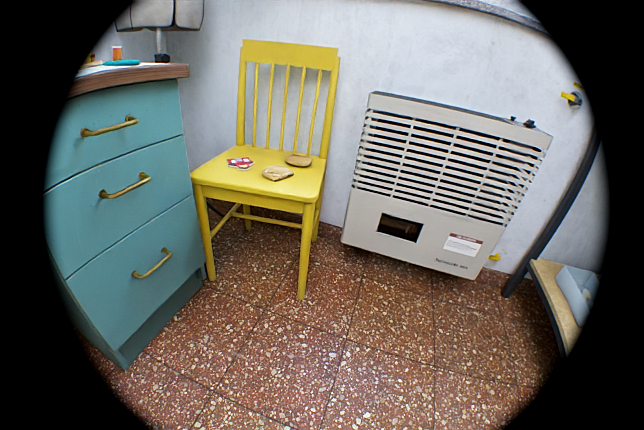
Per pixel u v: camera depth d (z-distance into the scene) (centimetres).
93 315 44.8
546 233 84.8
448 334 86.0
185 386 61.3
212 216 129.7
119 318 52.1
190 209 69.1
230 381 64.8
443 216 83.7
